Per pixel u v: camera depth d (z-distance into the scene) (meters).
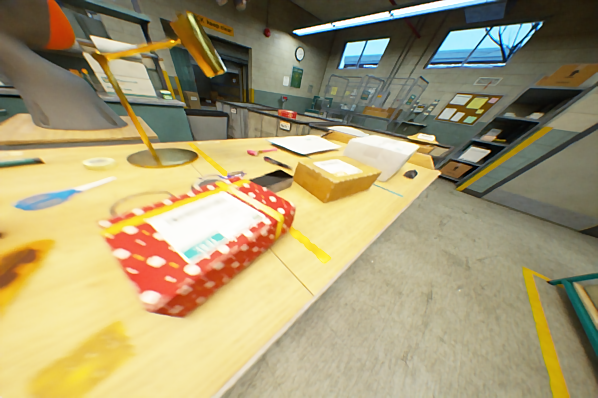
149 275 0.129
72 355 0.134
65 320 0.152
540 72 2.693
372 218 0.357
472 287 1.024
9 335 0.139
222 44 5.925
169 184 0.371
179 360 0.139
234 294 0.190
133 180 0.367
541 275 1.185
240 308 0.178
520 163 1.915
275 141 0.735
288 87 4.926
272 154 0.653
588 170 1.623
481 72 3.114
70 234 0.230
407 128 4.331
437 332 0.784
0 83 1.068
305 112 5.901
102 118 0.579
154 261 0.139
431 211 1.793
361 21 2.892
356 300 0.865
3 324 0.145
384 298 0.893
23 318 0.149
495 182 2.125
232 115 2.188
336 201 0.400
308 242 0.273
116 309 0.164
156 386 0.126
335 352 0.673
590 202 1.688
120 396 0.120
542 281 1.138
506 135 3.194
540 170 1.829
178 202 0.211
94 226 0.247
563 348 0.793
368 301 0.869
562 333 0.853
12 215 0.245
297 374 0.606
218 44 5.860
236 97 8.674
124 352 0.139
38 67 0.444
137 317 0.160
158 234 0.163
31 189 0.299
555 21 2.444
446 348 0.733
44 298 0.164
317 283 0.214
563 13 2.382
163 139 1.672
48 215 0.253
